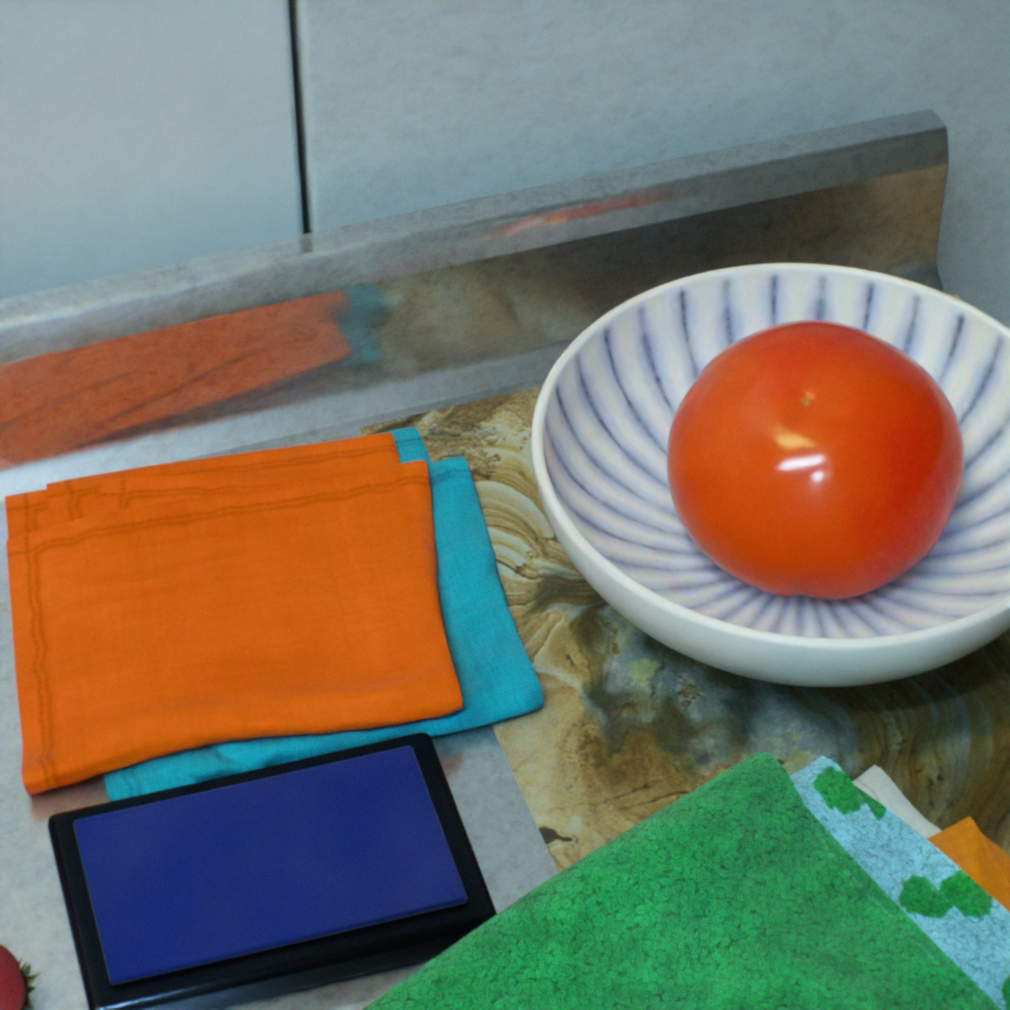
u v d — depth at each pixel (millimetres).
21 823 670
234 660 703
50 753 676
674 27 785
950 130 854
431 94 771
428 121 778
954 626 647
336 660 703
